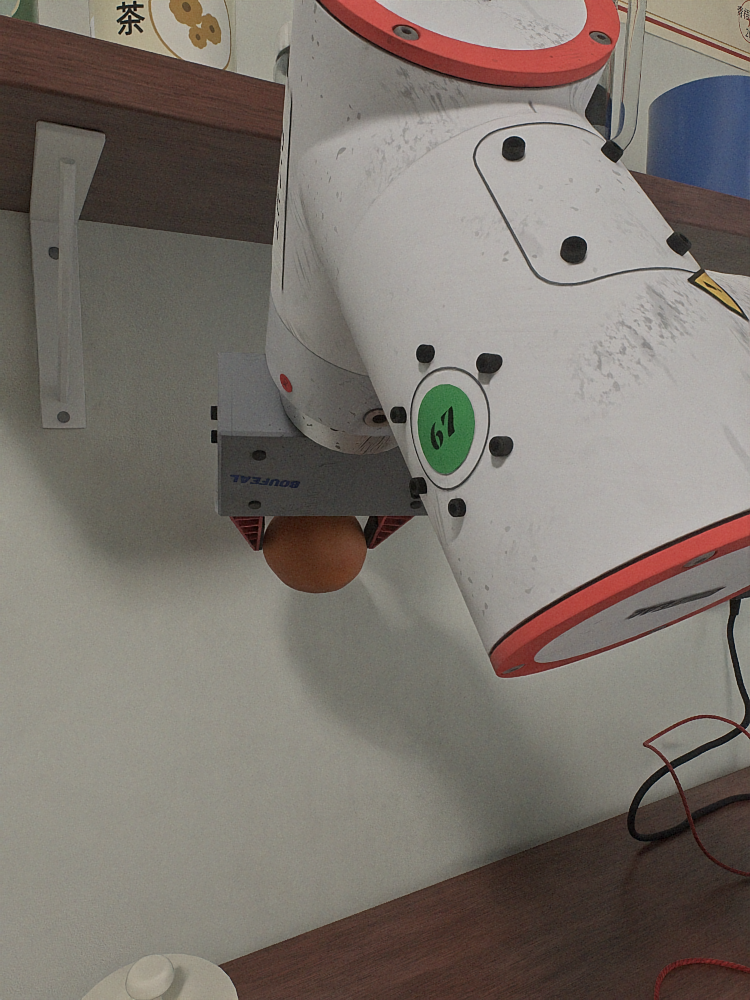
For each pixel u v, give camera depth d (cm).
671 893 54.4
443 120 14.9
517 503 12.2
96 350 40.4
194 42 30.8
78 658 42.1
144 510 42.8
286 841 50.6
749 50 63.1
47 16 37.1
